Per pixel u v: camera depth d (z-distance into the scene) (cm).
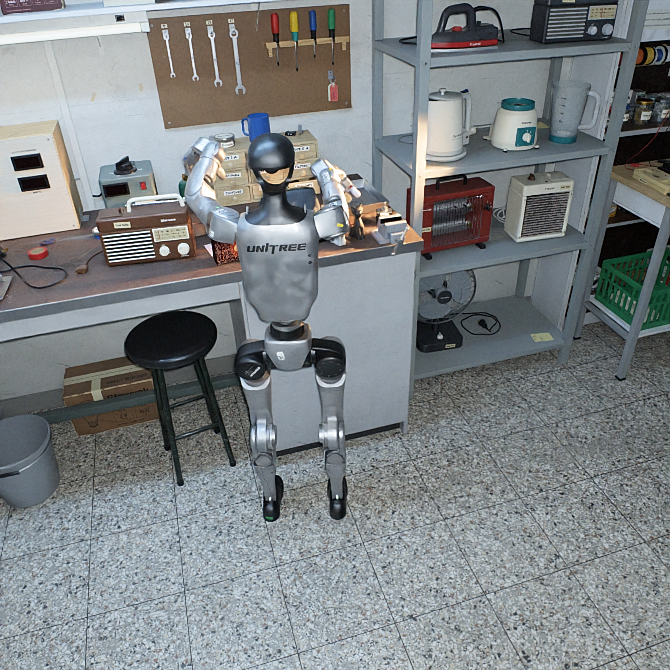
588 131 242.8
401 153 217.5
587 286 273.4
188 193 160.0
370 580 187.6
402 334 209.7
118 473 228.4
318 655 168.3
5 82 190.8
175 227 176.9
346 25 210.6
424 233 226.3
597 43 195.8
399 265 193.4
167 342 195.6
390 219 185.4
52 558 197.5
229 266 178.5
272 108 219.1
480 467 225.1
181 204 177.8
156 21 192.9
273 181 217.8
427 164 206.7
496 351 263.7
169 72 202.4
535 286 304.0
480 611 177.6
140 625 177.2
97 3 182.2
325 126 229.9
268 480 201.6
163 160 219.2
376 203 206.1
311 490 218.7
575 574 186.4
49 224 201.4
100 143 209.6
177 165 221.7
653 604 176.9
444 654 167.3
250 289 153.9
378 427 240.5
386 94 229.9
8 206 194.3
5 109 195.0
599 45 193.8
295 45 206.2
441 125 202.0
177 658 168.7
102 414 242.7
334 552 196.5
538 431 239.8
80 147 208.4
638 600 178.2
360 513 209.3
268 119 210.3
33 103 196.6
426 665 164.9
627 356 256.0
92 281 173.8
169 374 270.1
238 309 205.3
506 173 265.0
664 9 216.5
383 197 211.7
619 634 169.8
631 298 253.9
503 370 273.1
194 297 180.8
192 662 167.6
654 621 172.5
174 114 210.3
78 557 197.6
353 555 195.3
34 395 255.7
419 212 208.7
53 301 165.0
